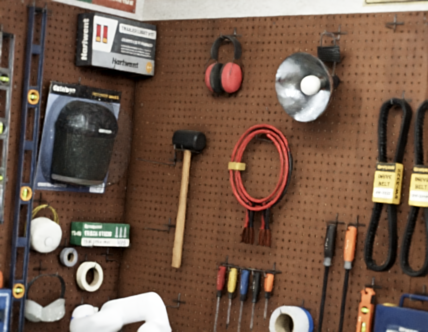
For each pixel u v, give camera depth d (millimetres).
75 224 3961
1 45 3716
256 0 3854
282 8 3777
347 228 3454
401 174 3366
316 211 3599
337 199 3549
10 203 3779
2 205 3685
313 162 3620
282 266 3674
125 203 4170
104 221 4098
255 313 3735
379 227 3440
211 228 3887
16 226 3741
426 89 3364
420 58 3384
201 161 3938
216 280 3857
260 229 3678
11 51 3707
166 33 4092
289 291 3649
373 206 3380
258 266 3740
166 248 4021
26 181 3824
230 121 3862
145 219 4100
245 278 3733
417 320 3257
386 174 3361
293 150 3676
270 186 3729
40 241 3807
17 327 3830
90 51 3895
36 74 3830
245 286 3732
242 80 3841
